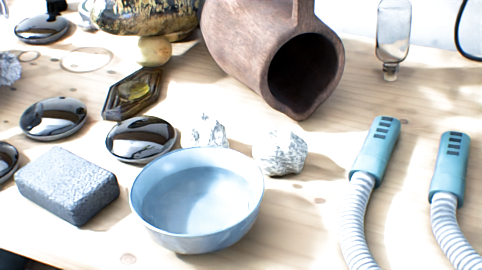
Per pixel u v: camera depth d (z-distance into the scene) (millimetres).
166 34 881
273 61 863
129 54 935
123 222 676
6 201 714
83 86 879
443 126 759
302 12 711
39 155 772
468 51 897
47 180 686
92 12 815
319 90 783
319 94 780
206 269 620
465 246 588
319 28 730
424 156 721
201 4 837
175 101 837
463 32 885
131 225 672
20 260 1068
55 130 781
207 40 814
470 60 861
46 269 1067
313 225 654
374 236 636
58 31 976
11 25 1029
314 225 654
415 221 648
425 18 896
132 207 614
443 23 889
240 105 820
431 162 713
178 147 765
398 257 614
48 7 1048
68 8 1060
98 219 682
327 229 648
